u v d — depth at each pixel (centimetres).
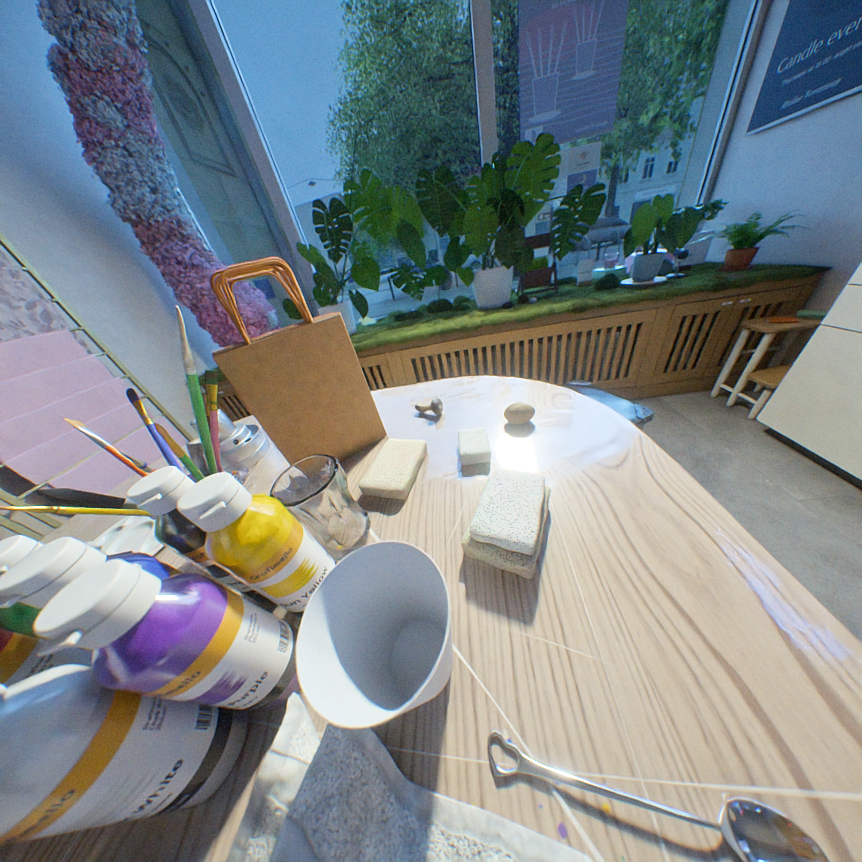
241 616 14.3
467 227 134.7
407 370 156.2
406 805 12.4
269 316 181.0
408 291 174.0
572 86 132.2
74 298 122.6
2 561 12.8
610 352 140.2
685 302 120.9
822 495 85.5
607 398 106.7
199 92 199.9
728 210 145.4
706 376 143.7
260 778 12.1
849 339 79.2
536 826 11.4
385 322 192.0
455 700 15.9
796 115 106.2
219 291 24.2
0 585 10.9
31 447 99.0
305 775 11.9
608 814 11.3
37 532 103.8
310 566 18.8
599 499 26.0
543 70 129.5
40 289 111.4
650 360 140.8
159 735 11.8
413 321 173.2
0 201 101.1
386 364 154.5
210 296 156.2
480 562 23.3
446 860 10.9
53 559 11.7
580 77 129.9
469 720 15.0
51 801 8.5
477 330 138.3
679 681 14.4
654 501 24.4
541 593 20.1
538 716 14.5
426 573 15.4
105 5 92.4
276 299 275.4
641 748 12.7
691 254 146.6
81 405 114.4
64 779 8.8
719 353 134.9
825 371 86.5
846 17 86.6
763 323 112.8
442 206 141.6
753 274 114.3
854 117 91.0
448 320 152.9
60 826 8.9
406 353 149.3
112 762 10.0
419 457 35.1
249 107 144.2
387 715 10.6
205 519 13.1
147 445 138.8
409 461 34.1
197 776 13.0
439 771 13.5
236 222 229.8
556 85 132.5
